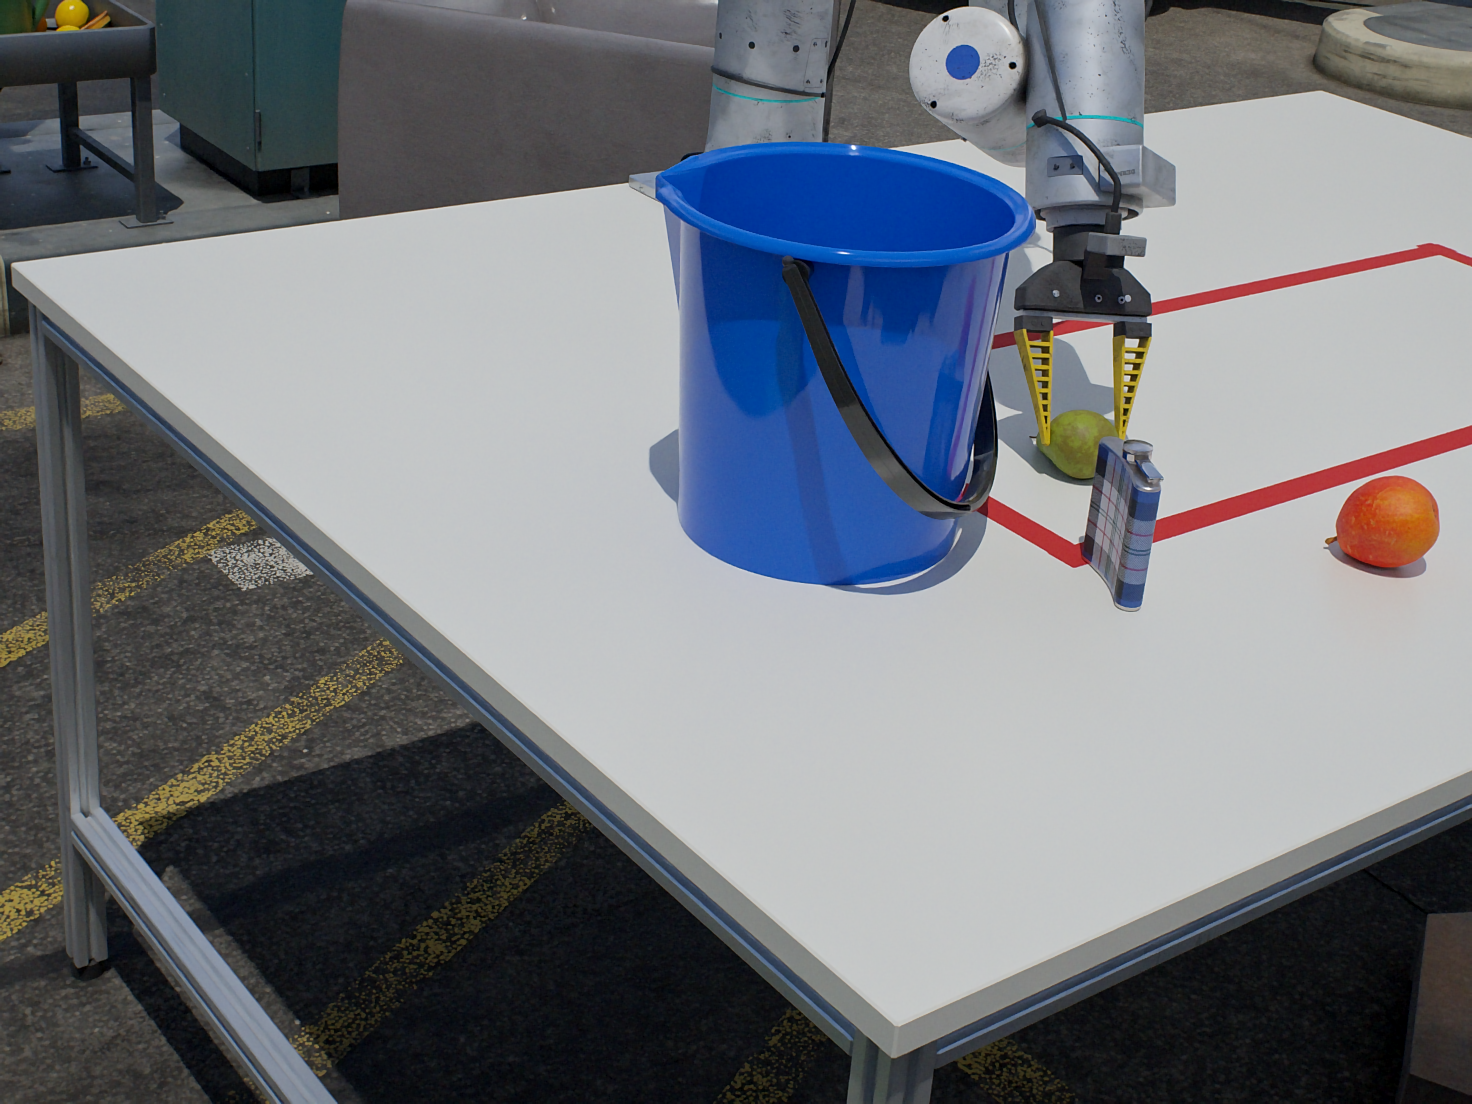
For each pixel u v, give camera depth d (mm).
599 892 2559
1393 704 1490
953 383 1543
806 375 1503
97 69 3962
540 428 1792
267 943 2425
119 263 2060
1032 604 1579
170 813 2638
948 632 1528
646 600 1532
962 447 1592
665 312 2071
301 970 2387
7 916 2431
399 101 3566
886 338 1492
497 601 1511
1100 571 1629
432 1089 2232
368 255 2144
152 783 2693
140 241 4077
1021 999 1191
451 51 3515
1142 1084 2338
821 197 1693
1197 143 2827
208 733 2808
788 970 1232
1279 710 1468
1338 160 2810
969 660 1493
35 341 2055
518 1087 2245
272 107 4239
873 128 5840
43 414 2075
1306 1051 2415
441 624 1474
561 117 3510
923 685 1456
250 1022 1990
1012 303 2184
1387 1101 2350
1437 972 2435
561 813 2710
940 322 1505
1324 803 1365
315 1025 2307
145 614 3077
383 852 2602
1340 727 1455
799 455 1531
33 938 2400
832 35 4033
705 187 1626
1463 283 2376
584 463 1736
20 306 3968
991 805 1327
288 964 2395
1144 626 1563
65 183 4332
